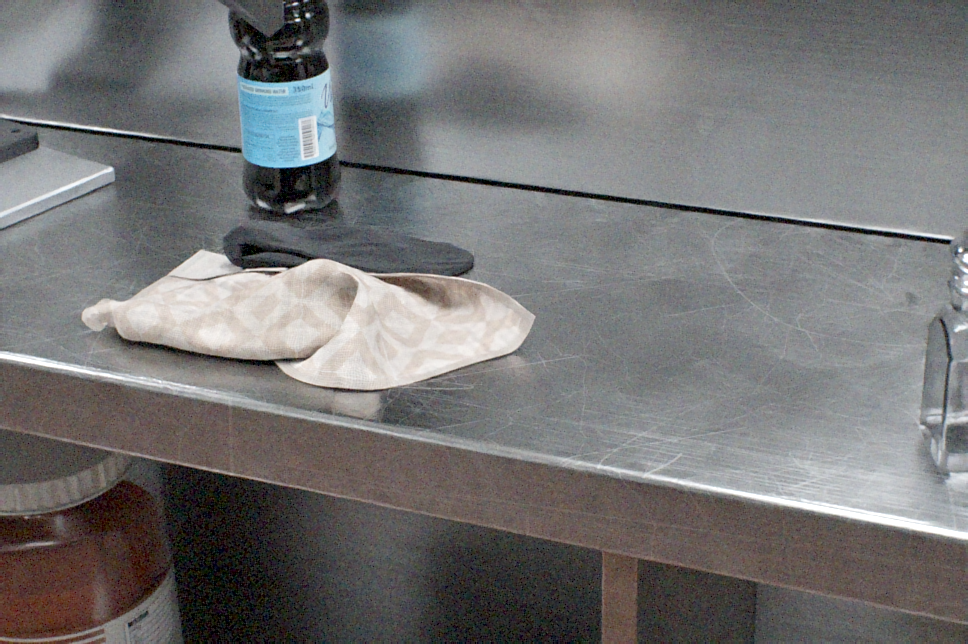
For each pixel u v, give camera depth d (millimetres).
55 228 1020
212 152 1123
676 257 959
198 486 1253
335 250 956
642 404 815
